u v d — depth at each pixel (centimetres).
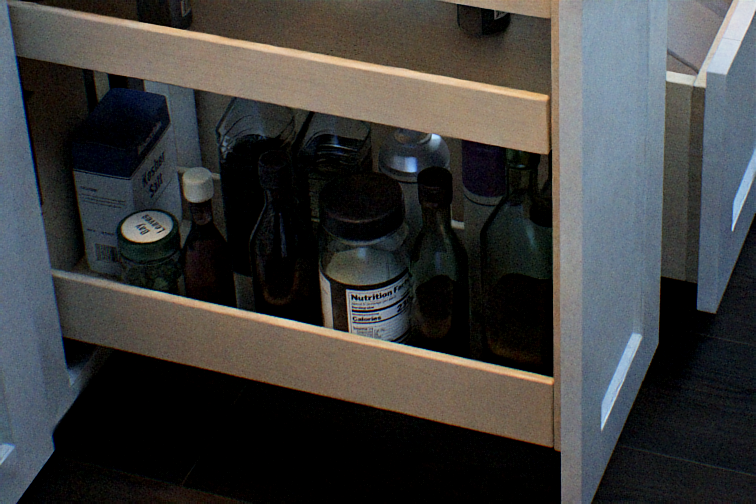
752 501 209.0
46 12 181.7
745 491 210.1
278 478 212.8
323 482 212.2
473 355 196.6
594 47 164.9
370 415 219.9
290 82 176.9
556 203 174.4
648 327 201.5
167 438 217.7
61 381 202.3
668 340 228.4
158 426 219.2
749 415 218.8
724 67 196.8
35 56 184.7
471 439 216.7
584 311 176.0
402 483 211.9
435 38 183.8
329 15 187.1
